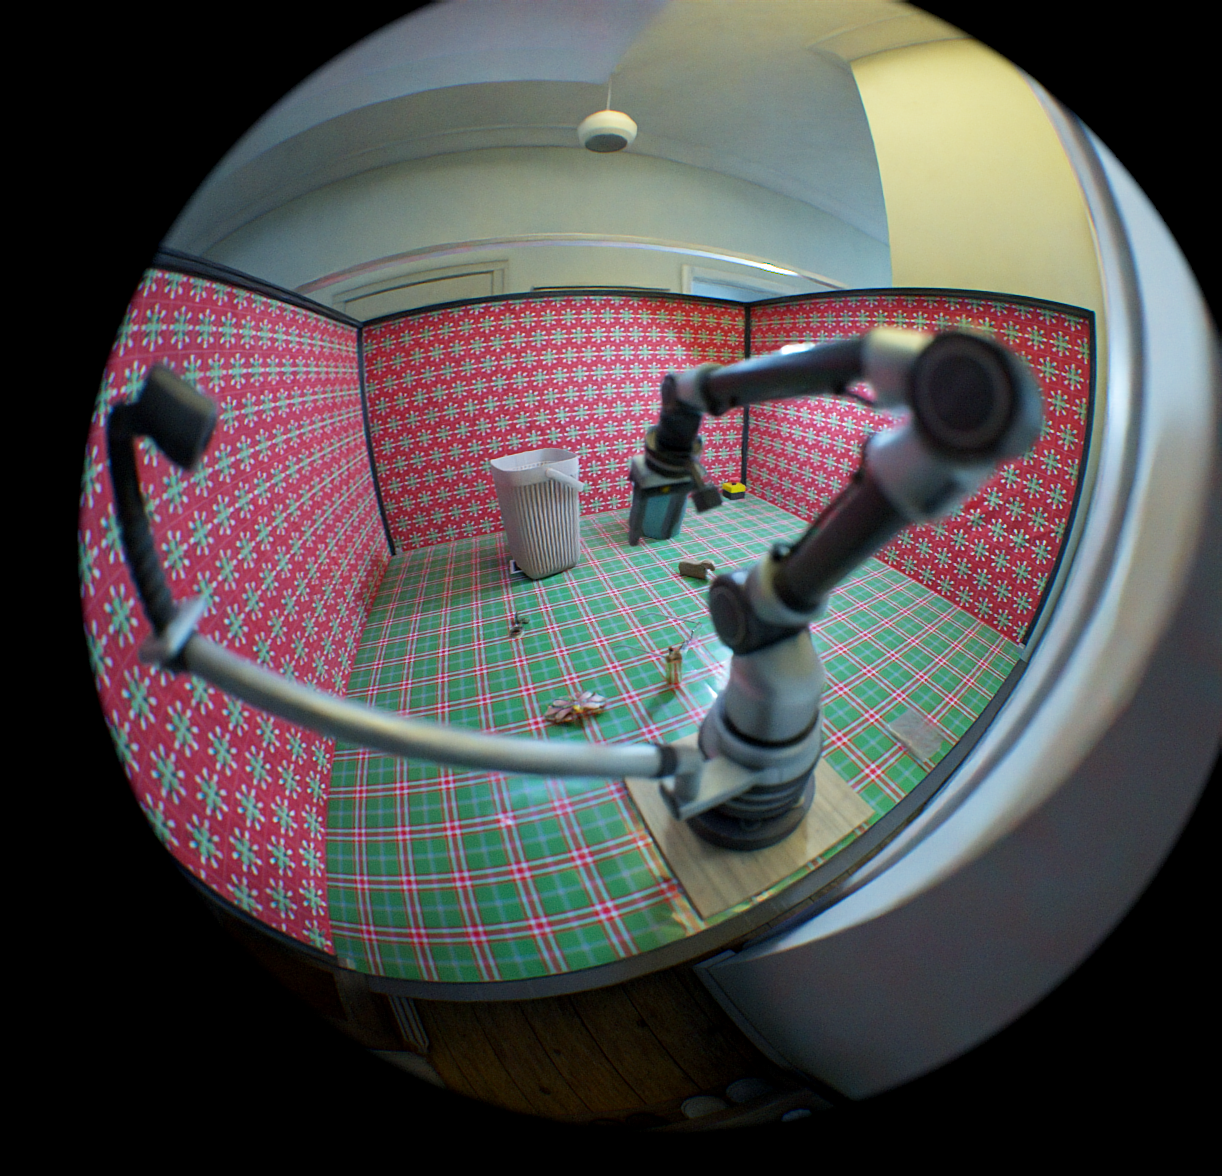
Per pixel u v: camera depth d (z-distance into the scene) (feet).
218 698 0.588
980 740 2.757
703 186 5.636
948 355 0.390
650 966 0.755
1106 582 0.314
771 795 1.089
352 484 2.682
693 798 0.971
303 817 0.816
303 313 1.419
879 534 0.656
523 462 3.406
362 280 3.852
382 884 0.818
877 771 1.511
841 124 3.150
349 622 2.214
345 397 2.480
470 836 1.204
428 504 3.750
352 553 2.530
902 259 2.652
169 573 0.428
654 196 5.415
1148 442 0.175
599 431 4.336
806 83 2.211
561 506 3.120
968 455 0.414
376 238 3.592
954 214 1.861
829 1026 0.333
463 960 0.625
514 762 0.649
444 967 0.559
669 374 1.221
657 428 1.384
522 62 0.723
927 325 2.392
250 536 1.074
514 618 2.764
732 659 1.113
